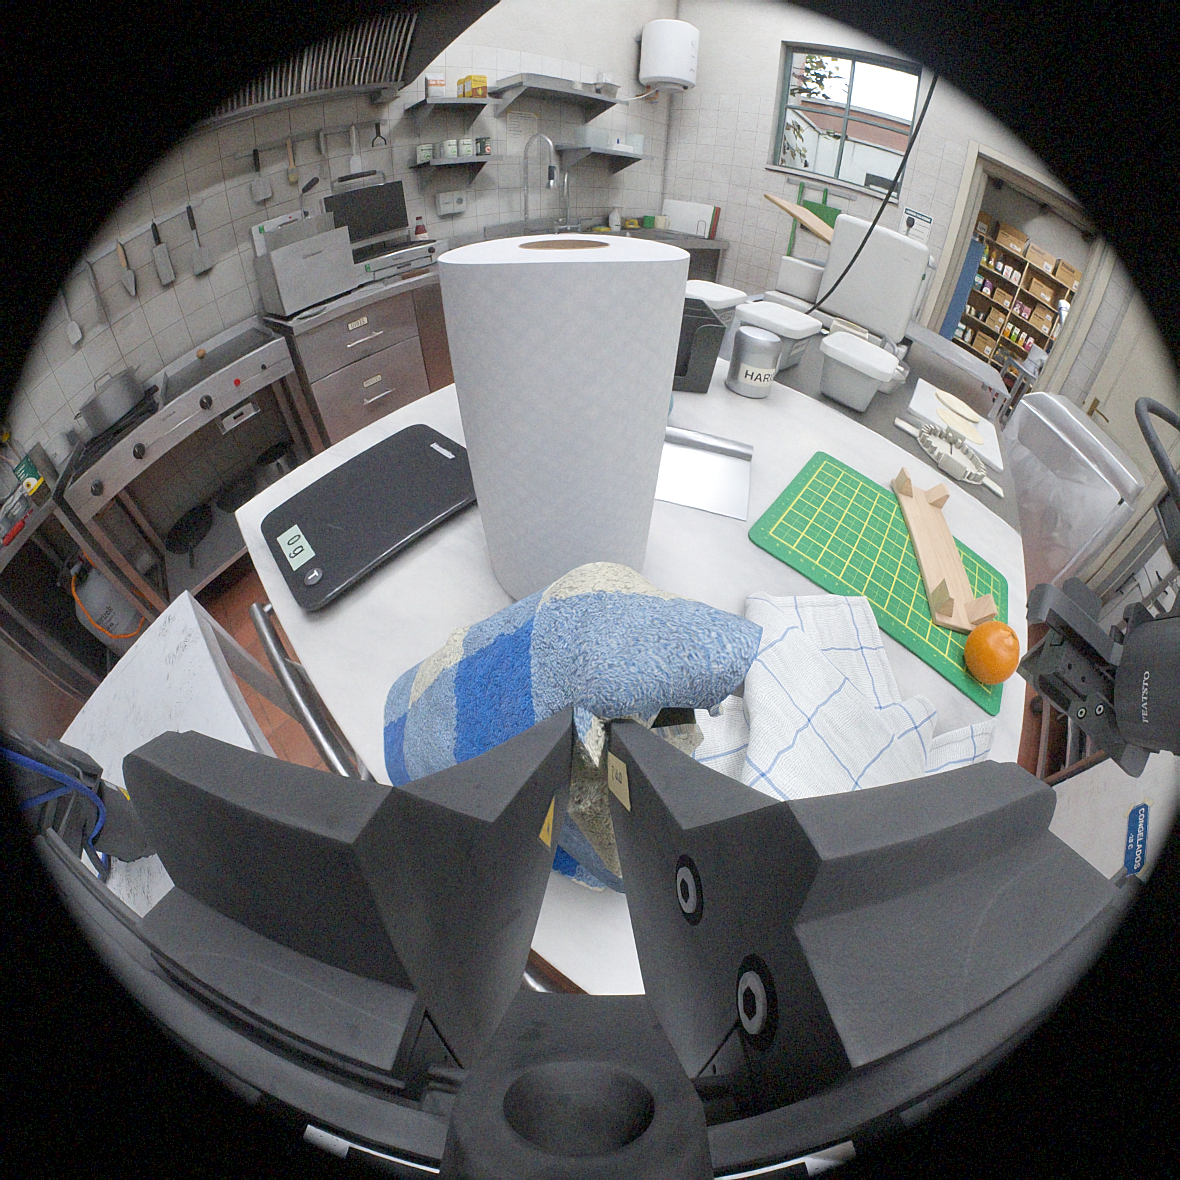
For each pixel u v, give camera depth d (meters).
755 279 2.338
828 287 0.757
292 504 0.355
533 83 0.925
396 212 1.167
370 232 1.153
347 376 1.175
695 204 2.025
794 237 1.934
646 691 0.081
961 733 0.220
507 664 0.125
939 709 0.264
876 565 0.350
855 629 0.303
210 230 0.703
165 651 0.272
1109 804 0.441
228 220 0.734
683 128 1.710
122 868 0.141
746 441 0.466
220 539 1.238
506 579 0.302
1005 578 0.354
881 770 0.211
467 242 1.621
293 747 1.026
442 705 0.144
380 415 1.380
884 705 0.264
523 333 0.150
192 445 1.189
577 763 0.086
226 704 0.253
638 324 0.155
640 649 0.086
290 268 0.837
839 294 0.751
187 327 0.888
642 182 2.042
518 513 0.236
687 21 0.919
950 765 0.213
